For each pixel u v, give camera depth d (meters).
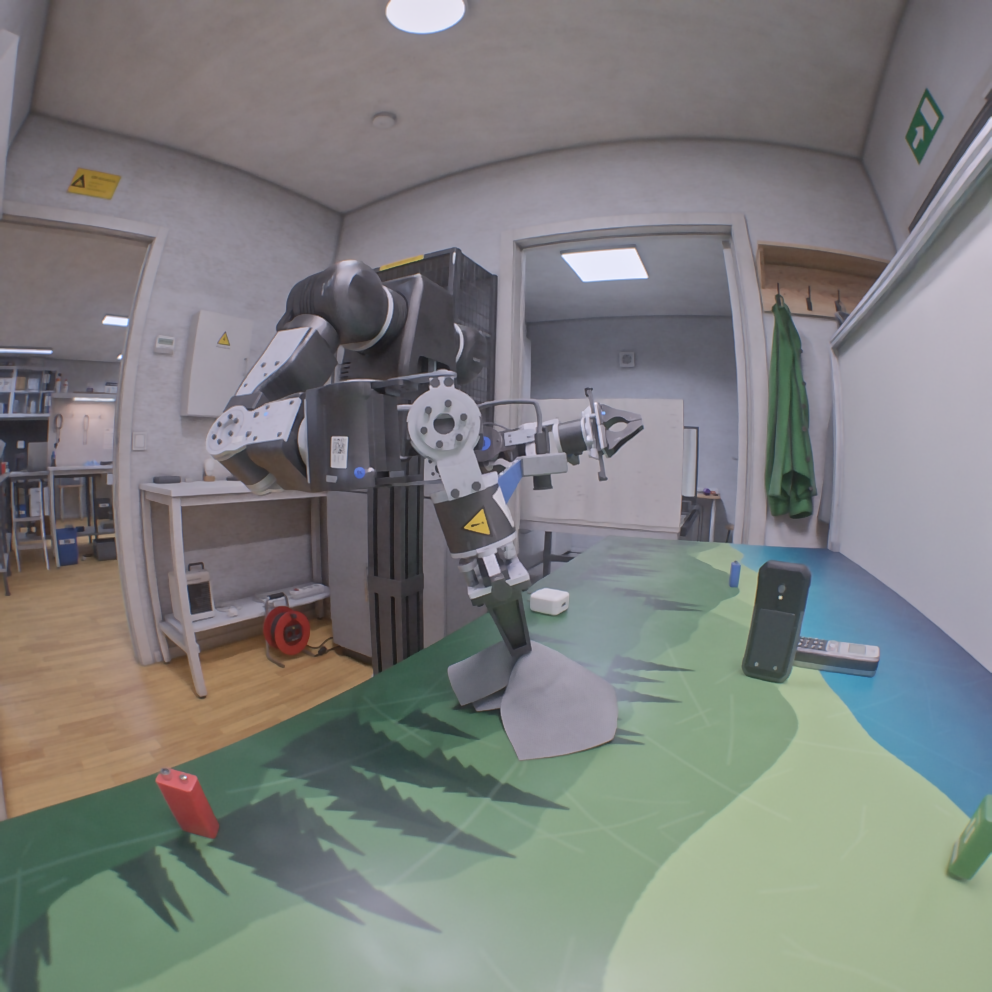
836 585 0.705
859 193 1.104
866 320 0.735
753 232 1.439
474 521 0.344
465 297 2.070
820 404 1.388
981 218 0.161
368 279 0.493
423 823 0.220
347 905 0.135
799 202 1.296
